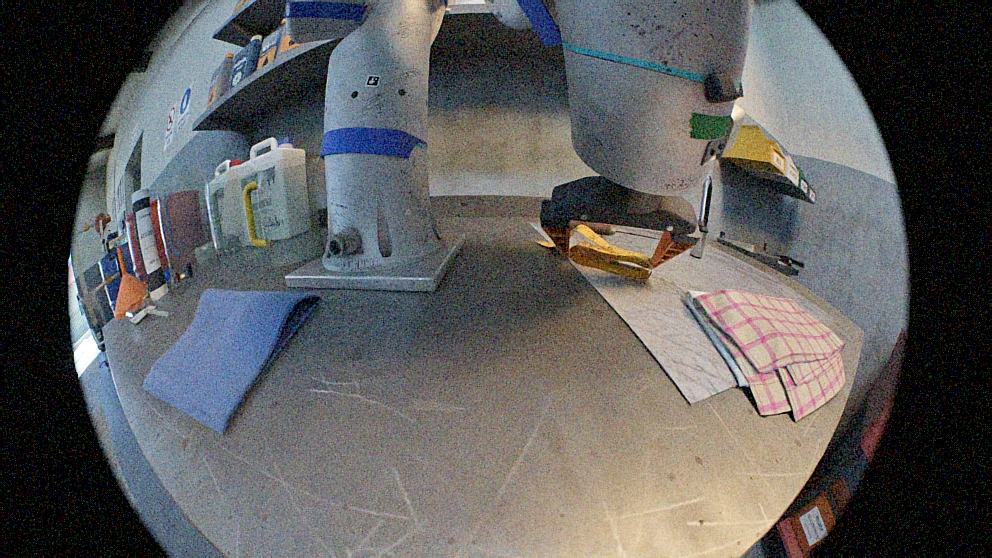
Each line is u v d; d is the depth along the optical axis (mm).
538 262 280
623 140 89
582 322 162
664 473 58
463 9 242
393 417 90
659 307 175
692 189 97
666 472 58
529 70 464
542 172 591
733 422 66
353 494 55
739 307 121
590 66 68
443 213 616
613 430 82
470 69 462
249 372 89
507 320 166
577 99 94
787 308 108
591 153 114
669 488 51
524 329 156
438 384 111
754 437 52
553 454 76
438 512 54
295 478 52
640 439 75
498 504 58
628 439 77
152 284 139
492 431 87
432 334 149
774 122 385
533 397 104
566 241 236
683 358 115
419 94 194
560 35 77
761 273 282
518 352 134
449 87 484
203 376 71
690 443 66
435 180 594
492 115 523
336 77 146
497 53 418
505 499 60
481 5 238
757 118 410
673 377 103
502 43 368
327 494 51
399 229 226
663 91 56
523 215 624
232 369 86
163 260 270
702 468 53
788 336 77
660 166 89
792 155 418
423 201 248
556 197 192
